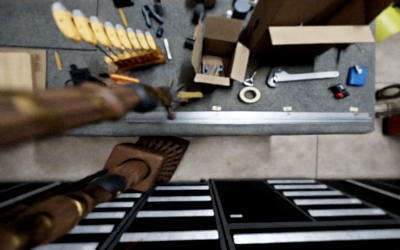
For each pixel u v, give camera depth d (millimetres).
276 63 622
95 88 159
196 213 800
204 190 1123
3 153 1304
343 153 1494
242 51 511
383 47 1507
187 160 1401
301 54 620
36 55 562
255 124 620
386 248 586
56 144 1330
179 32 597
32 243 221
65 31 311
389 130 1449
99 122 175
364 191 1139
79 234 644
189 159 1402
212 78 478
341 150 1492
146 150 772
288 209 867
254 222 742
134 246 582
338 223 740
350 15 504
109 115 170
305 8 524
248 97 617
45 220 247
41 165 1324
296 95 629
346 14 516
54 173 1331
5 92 96
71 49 573
